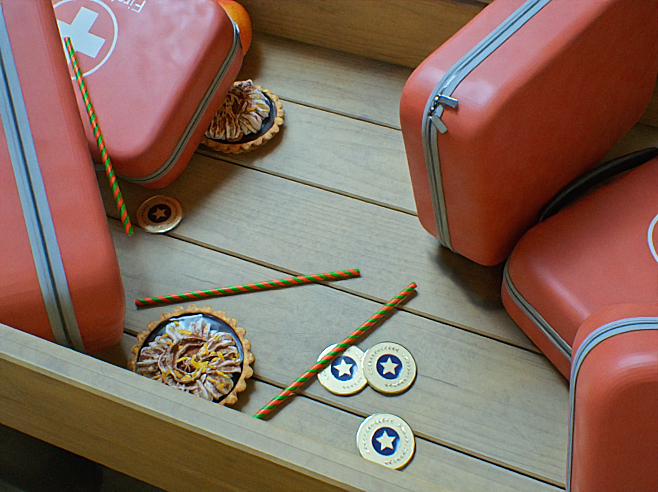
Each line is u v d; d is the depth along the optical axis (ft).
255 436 0.987
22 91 1.285
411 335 1.796
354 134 2.221
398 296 1.831
